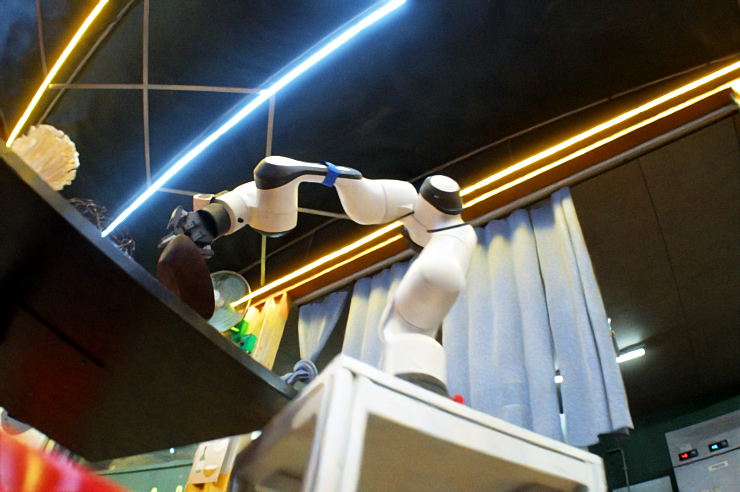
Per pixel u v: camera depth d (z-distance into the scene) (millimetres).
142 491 2724
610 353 1625
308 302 3285
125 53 2608
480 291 2306
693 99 2032
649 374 3583
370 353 2511
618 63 2198
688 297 2933
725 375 3530
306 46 2563
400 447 624
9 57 2549
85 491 248
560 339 1870
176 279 805
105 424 916
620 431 1439
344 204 1139
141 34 2518
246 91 2366
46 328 661
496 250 2422
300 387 4182
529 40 2229
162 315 593
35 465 232
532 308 2047
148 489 2698
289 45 2555
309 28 2479
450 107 2629
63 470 244
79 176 3246
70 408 893
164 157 3208
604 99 2413
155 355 668
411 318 893
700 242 2601
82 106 2879
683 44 2025
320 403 494
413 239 1200
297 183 1028
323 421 470
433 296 847
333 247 3305
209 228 965
